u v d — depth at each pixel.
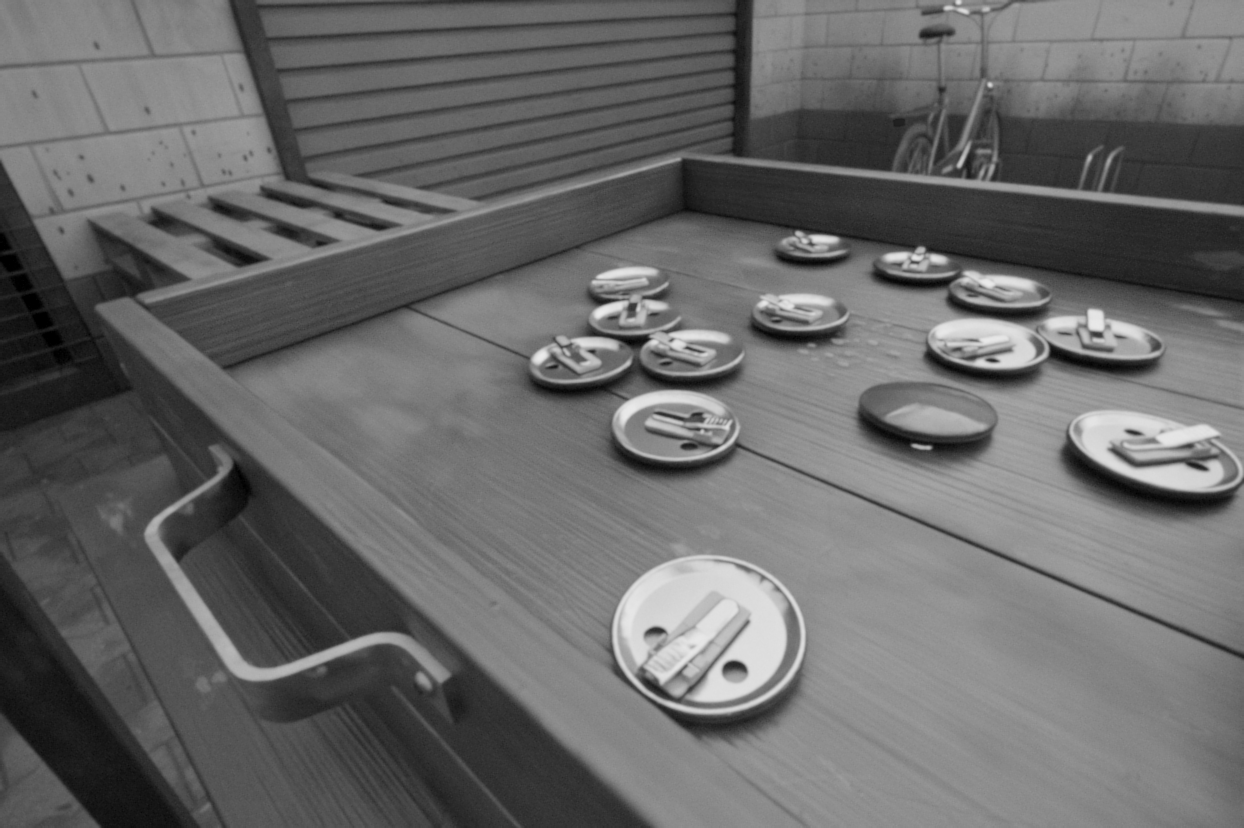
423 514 0.256
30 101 1.909
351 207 2.011
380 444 0.302
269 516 0.230
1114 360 0.320
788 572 0.220
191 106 2.190
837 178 0.522
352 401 0.339
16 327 2.372
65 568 1.521
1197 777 0.156
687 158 0.613
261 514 0.240
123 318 0.320
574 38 3.274
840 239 0.510
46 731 0.679
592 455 0.285
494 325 0.416
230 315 0.373
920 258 0.456
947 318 0.389
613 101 3.583
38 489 1.804
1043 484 0.252
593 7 3.301
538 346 0.385
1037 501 0.244
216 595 0.308
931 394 0.296
